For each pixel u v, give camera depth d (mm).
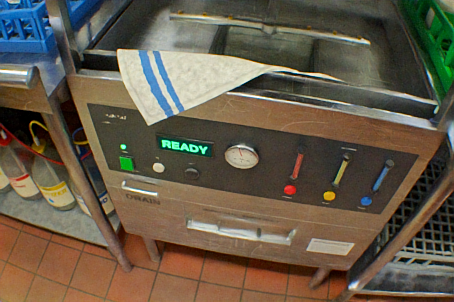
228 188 728
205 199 779
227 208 791
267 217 786
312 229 791
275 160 633
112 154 722
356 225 746
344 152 581
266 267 1235
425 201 604
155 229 951
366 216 712
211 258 1259
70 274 1189
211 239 926
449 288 914
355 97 543
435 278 944
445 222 1061
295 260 935
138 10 829
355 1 988
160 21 875
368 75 742
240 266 1238
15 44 623
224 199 763
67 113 1747
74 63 556
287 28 761
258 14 904
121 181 797
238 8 925
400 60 754
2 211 1203
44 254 1233
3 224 1305
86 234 1165
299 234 819
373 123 520
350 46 818
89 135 690
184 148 652
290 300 1149
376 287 944
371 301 1129
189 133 624
